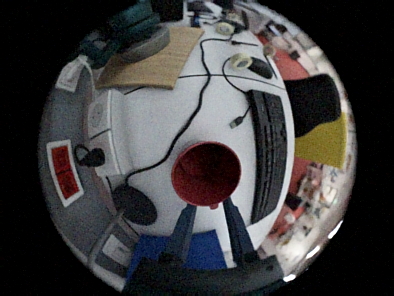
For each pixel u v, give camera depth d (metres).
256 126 0.182
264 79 0.173
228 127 0.187
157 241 0.192
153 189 0.193
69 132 0.065
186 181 0.146
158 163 0.178
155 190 0.194
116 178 0.179
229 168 0.129
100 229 0.089
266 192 0.200
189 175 0.181
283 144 0.192
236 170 0.107
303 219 2.035
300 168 1.468
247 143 0.197
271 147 0.185
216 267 0.097
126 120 0.162
